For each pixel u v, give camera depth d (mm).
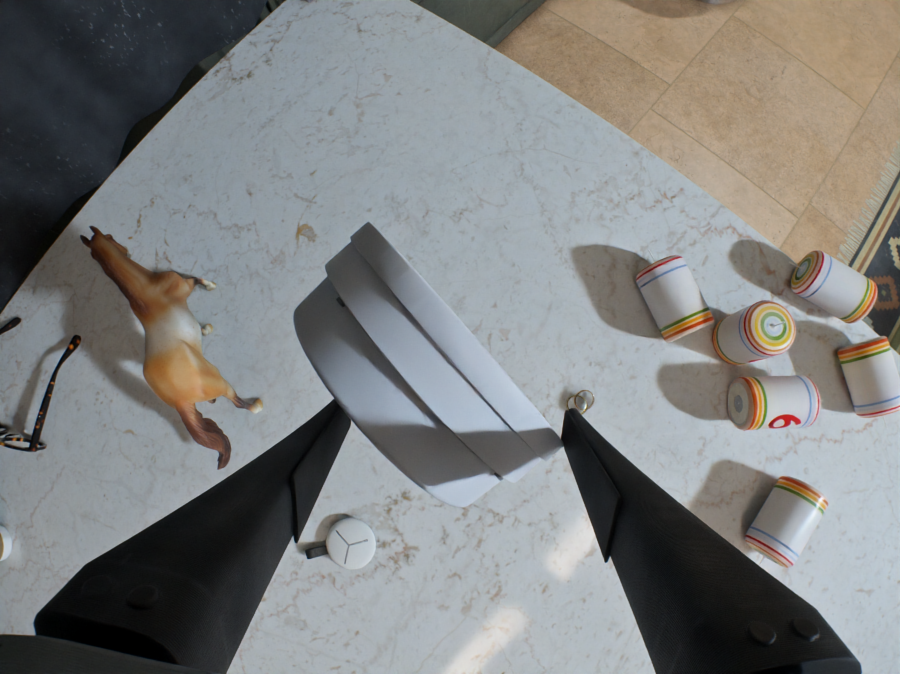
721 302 463
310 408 479
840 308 417
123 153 1157
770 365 447
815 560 406
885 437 421
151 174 554
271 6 1064
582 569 428
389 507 454
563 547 433
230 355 498
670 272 423
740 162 1418
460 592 434
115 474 484
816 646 58
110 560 67
